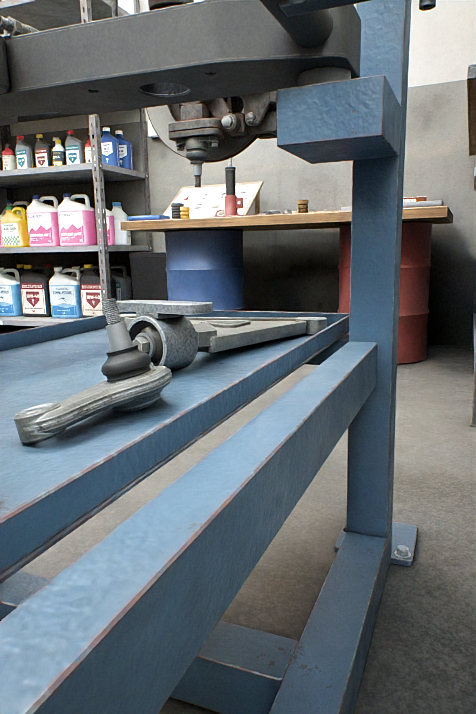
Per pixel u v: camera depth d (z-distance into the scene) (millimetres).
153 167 3174
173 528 264
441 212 2009
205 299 2600
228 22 578
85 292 3105
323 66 606
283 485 383
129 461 303
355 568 736
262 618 750
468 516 1019
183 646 251
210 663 581
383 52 697
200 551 263
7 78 668
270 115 962
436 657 675
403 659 673
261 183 2811
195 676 592
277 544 934
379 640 705
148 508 285
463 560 878
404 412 1658
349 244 2332
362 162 729
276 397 1854
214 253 2569
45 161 3188
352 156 700
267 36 578
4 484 309
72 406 377
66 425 370
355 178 736
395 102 646
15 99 713
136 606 212
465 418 1590
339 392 542
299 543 936
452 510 1042
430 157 2626
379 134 576
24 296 3280
